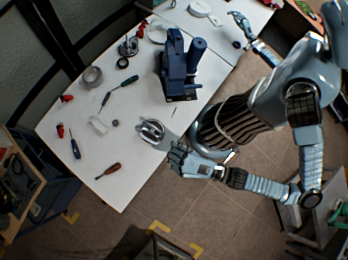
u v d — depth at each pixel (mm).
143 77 848
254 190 499
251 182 508
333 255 1063
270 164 1649
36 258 1081
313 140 367
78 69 1067
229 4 1077
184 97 855
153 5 910
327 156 1825
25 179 588
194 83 879
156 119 816
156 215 1394
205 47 618
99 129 734
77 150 709
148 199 1412
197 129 1332
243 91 1761
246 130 871
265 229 1504
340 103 1860
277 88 495
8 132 613
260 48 862
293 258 1474
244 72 1816
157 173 1468
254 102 675
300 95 403
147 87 840
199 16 981
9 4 332
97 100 790
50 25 610
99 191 713
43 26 576
